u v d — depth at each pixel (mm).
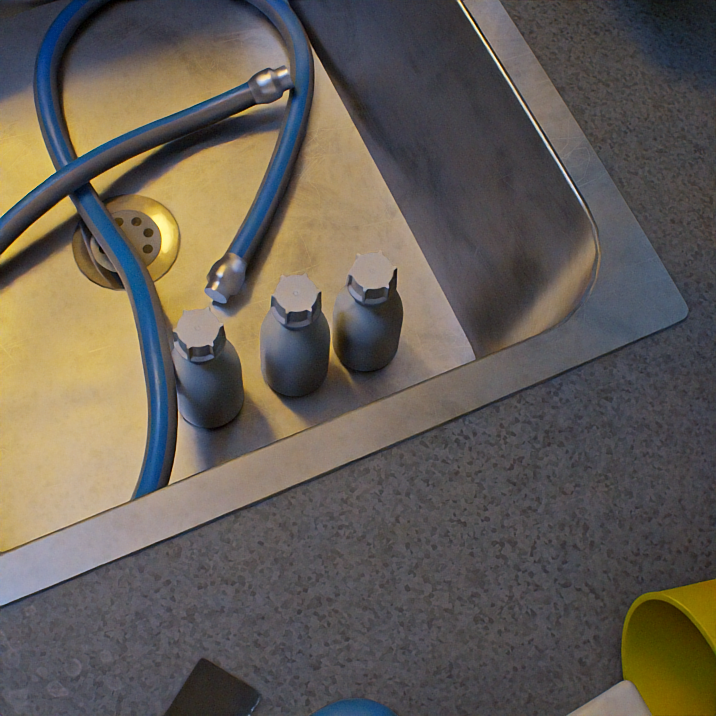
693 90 469
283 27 660
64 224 616
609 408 406
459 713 358
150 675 352
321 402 586
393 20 544
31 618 355
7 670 348
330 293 612
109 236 583
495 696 362
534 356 409
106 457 562
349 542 377
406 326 607
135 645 356
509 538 383
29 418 567
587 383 409
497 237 524
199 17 675
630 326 419
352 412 395
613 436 402
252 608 365
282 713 353
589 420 404
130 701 349
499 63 462
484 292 562
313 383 574
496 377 404
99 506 551
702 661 369
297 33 655
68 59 653
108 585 362
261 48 669
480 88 484
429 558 378
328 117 653
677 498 396
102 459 562
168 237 619
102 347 589
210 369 518
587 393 408
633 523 390
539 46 468
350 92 638
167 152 640
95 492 554
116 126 642
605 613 377
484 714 359
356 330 546
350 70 625
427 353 602
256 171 638
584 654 370
